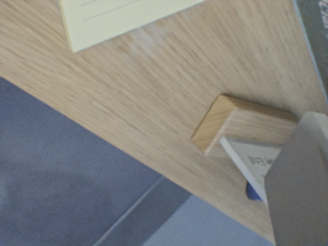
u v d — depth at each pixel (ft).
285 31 1.210
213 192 1.537
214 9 1.016
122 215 6.255
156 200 6.039
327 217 0.240
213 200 1.573
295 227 0.267
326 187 0.245
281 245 0.279
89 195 5.582
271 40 1.200
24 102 4.209
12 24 0.776
